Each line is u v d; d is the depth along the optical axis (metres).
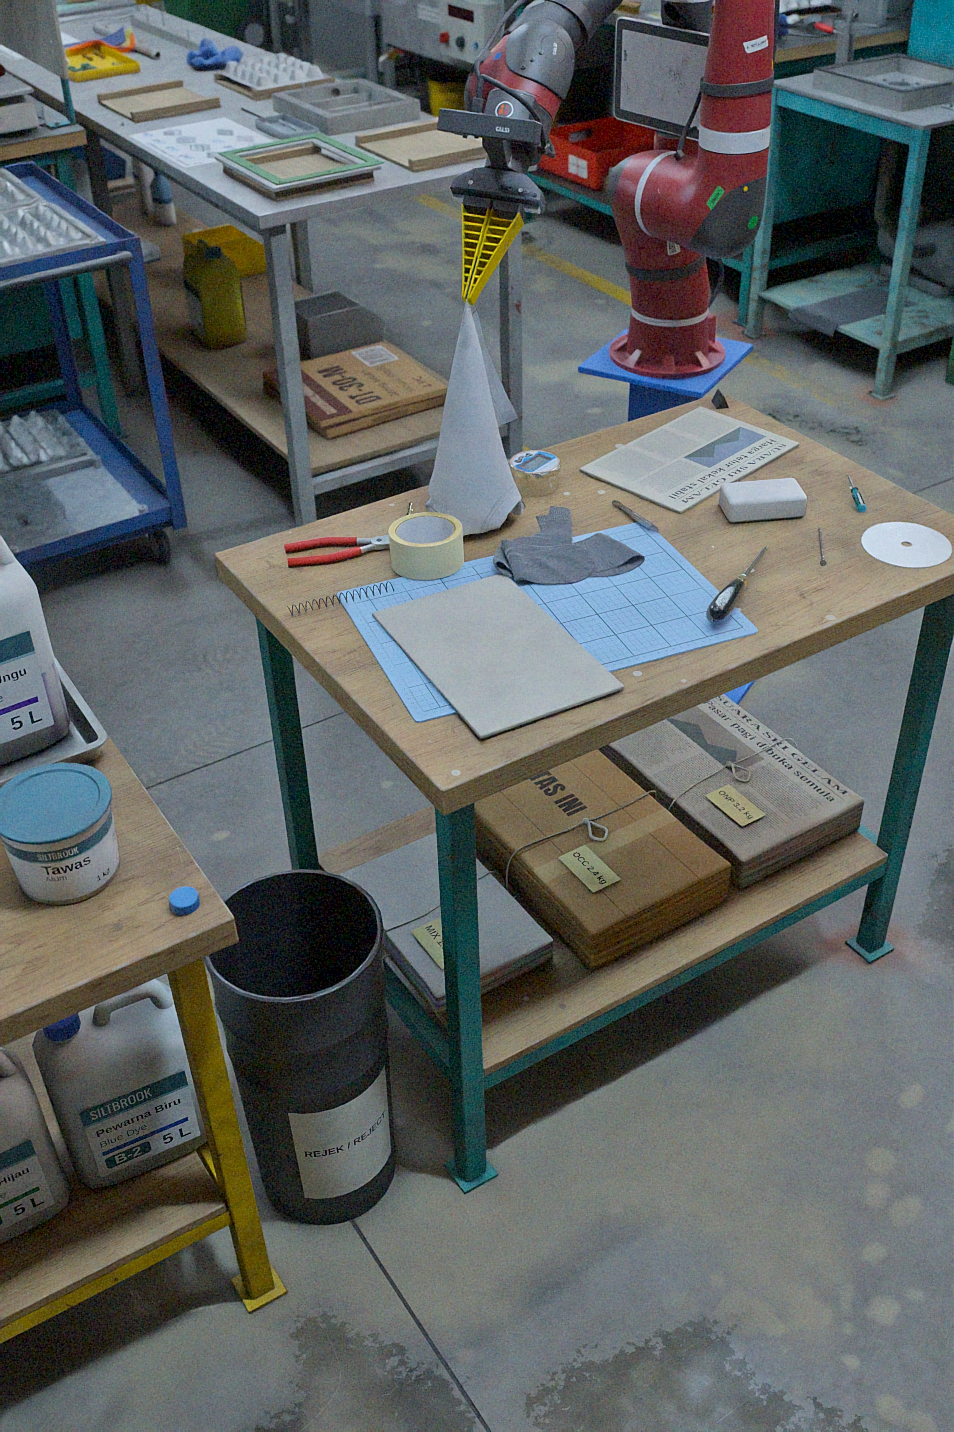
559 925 2.064
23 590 1.524
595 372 2.473
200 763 2.809
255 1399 1.772
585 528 1.924
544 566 1.828
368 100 3.555
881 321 4.154
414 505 1.988
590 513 1.957
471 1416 1.749
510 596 1.775
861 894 2.468
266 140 3.323
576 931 2.020
